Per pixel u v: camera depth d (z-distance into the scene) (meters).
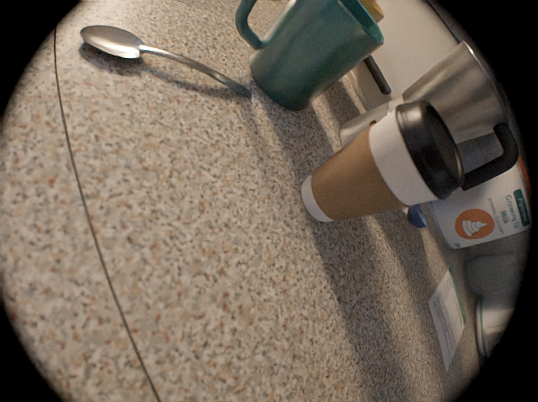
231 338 0.132
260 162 0.189
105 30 0.140
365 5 0.227
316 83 0.200
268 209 0.178
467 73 0.166
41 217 0.098
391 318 0.228
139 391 0.099
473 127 0.186
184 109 0.162
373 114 0.250
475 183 0.191
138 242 0.120
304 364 0.154
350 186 0.158
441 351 0.276
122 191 0.123
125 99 0.139
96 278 0.104
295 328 0.159
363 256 0.230
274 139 0.208
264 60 0.200
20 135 0.100
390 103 0.239
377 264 0.241
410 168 0.126
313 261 0.188
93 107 0.126
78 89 0.123
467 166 0.457
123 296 0.108
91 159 0.118
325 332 0.173
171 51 0.172
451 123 0.193
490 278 0.461
